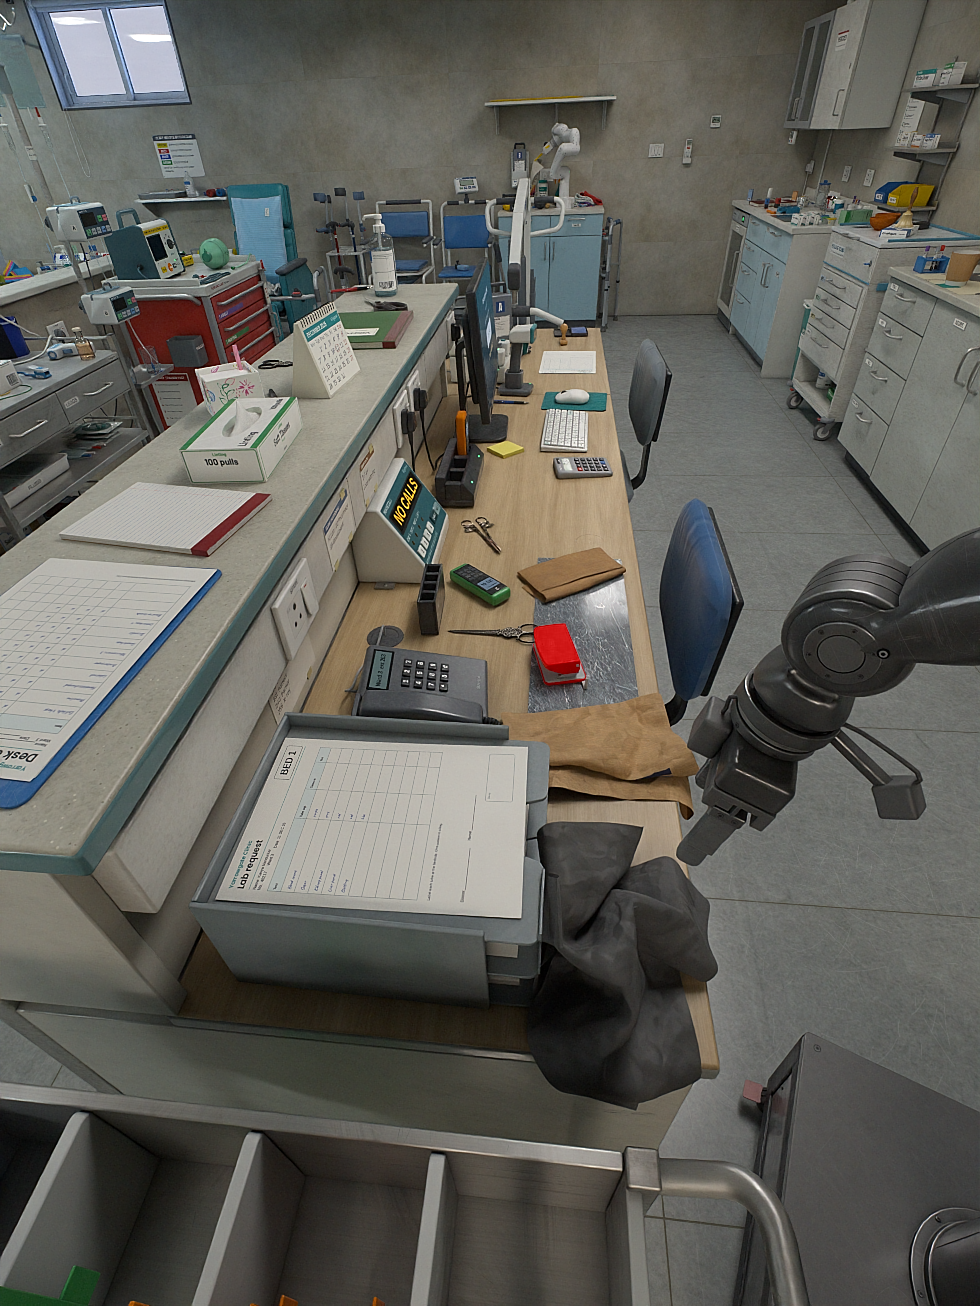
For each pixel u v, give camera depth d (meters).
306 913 0.576
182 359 3.055
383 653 1.020
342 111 5.289
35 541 0.775
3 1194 0.589
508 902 0.595
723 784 0.437
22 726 0.522
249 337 3.383
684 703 1.368
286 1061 0.726
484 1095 0.734
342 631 1.170
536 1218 0.563
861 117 3.934
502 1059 0.651
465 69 5.045
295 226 5.857
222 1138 0.524
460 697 0.976
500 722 0.977
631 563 1.314
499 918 0.585
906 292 2.735
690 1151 1.148
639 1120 0.737
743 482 3.228
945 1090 1.205
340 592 1.189
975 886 1.517
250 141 5.482
